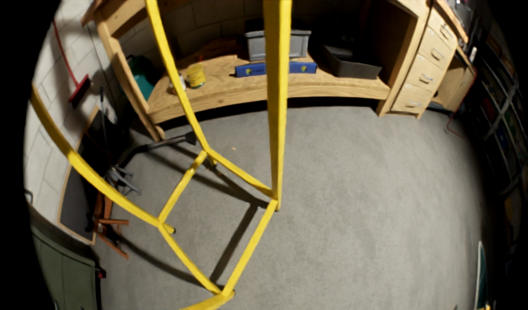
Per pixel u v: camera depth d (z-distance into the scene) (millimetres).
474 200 519
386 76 816
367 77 753
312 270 519
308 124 872
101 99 471
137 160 759
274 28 138
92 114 516
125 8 210
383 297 421
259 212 635
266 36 150
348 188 682
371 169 729
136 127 919
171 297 424
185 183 561
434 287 353
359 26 882
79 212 326
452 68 659
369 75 740
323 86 735
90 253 364
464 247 376
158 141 787
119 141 857
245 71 708
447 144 852
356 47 859
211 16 806
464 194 579
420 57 508
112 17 191
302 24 778
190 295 446
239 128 858
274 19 130
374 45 846
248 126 864
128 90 483
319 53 840
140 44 723
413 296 378
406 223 572
